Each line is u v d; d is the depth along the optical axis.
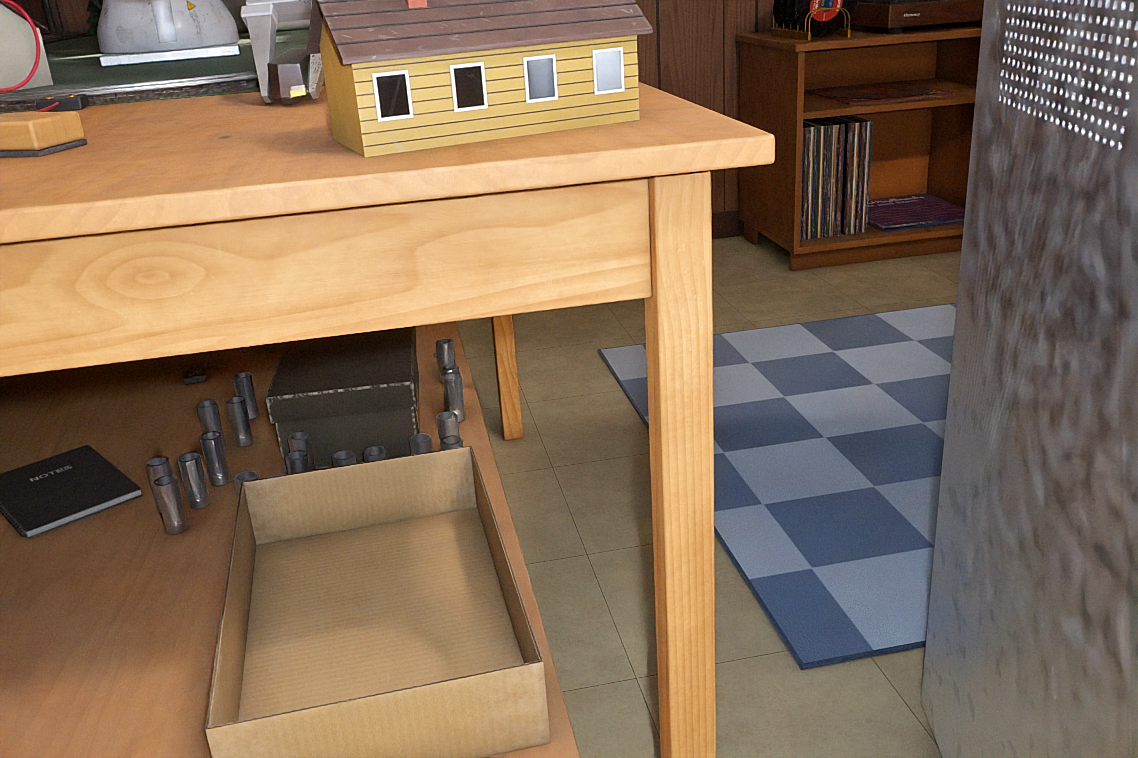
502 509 1.292
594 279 0.659
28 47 1.180
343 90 0.629
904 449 1.831
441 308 0.646
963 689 1.010
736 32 3.026
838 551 1.540
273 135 0.724
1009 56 0.825
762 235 3.249
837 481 1.738
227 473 1.403
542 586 1.513
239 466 1.451
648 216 0.651
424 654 1.024
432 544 1.217
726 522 1.637
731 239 3.228
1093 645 0.708
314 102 0.892
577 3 0.657
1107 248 0.664
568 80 0.655
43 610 1.145
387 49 0.595
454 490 1.277
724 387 2.137
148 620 1.114
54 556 1.253
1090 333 0.694
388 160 0.601
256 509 1.225
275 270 0.616
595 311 2.660
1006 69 0.833
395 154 0.619
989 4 0.866
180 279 0.607
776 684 1.282
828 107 2.744
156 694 0.998
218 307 0.618
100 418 1.644
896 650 1.322
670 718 0.796
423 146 0.629
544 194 0.632
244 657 1.035
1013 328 0.838
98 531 1.303
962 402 0.980
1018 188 0.816
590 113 0.669
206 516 1.322
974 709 0.978
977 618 0.959
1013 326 0.838
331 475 1.231
